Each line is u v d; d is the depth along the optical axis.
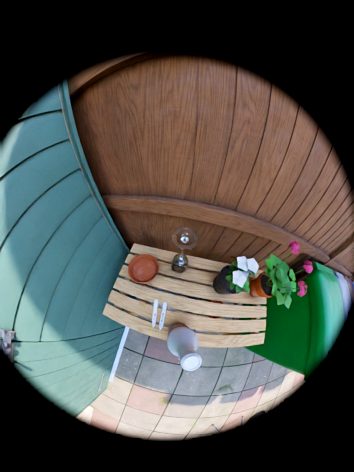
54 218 0.205
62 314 0.236
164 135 0.210
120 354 0.690
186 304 0.387
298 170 0.110
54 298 0.216
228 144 0.183
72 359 0.197
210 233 0.511
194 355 0.102
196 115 0.139
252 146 0.154
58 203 0.205
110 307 0.376
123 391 0.369
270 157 0.147
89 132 0.190
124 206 0.463
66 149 0.146
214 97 0.075
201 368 0.587
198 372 0.559
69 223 0.269
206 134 0.180
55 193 0.183
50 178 0.147
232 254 0.595
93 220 0.381
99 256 0.463
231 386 0.339
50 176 0.144
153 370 0.600
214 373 0.519
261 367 0.381
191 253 0.721
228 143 0.181
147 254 0.497
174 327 0.250
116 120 0.166
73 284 0.312
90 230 0.383
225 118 0.120
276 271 0.247
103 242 0.476
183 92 0.082
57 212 0.211
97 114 0.132
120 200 0.436
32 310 0.115
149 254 0.530
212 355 0.669
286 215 0.256
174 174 0.320
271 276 0.244
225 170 0.252
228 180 0.276
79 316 0.328
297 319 0.203
